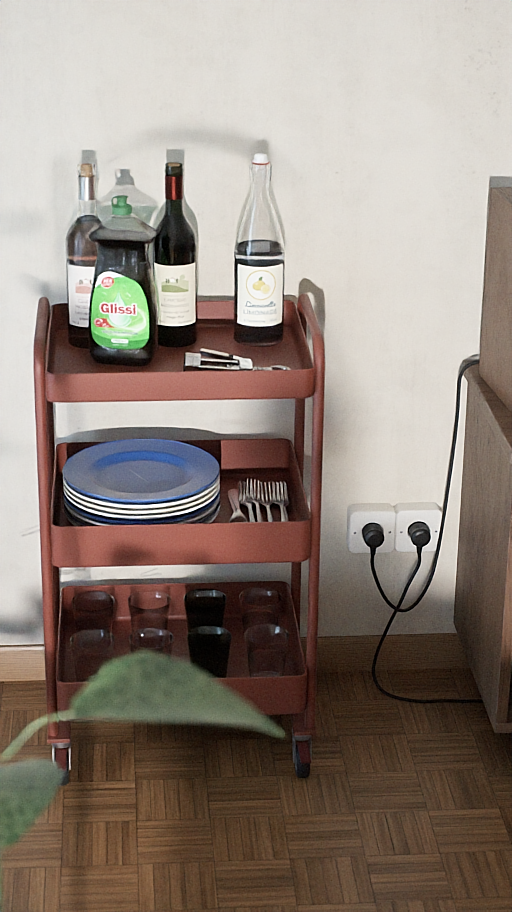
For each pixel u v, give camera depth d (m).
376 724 3.223
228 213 3.050
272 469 3.192
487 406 2.970
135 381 2.739
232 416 3.194
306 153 3.021
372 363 3.175
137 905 2.730
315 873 2.810
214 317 3.075
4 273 3.061
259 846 2.875
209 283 3.096
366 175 3.043
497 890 2.773
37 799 1.392
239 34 2.936
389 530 3.264
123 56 2.935
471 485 3.167
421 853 2.862
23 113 2.959
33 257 3.054
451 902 2.745
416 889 2.774
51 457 3.102
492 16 2.956
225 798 3.000
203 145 3.002
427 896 2.758
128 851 2.858
